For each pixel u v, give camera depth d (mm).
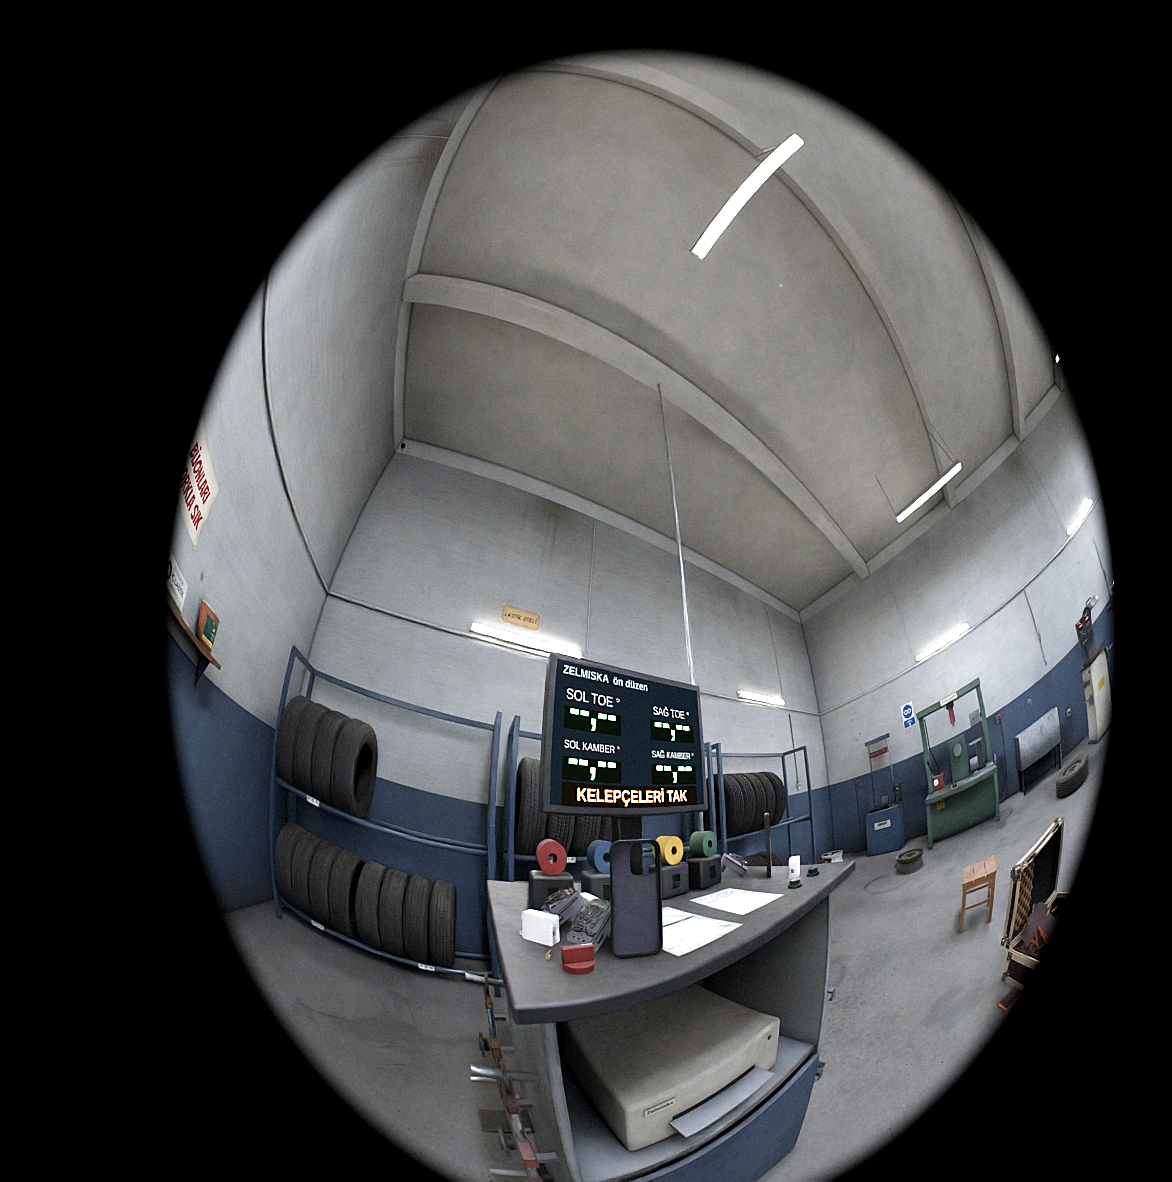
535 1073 205
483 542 2944
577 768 734
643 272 1790
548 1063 182
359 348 1080
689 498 4015
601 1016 507
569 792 701
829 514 4065
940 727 3085
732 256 1590
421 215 683
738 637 4706
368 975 696
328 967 458
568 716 770
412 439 2756
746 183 659
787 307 1892
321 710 1226
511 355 2309
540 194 1040
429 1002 831
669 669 3718
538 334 2189
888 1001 601
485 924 1759
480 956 1480
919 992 481
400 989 785
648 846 2782
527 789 1828
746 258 1580
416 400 2374
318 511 1354
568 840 1871
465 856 1907
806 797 4386
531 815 1766
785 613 5941
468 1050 613
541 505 3529
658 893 368
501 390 2600
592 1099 278
